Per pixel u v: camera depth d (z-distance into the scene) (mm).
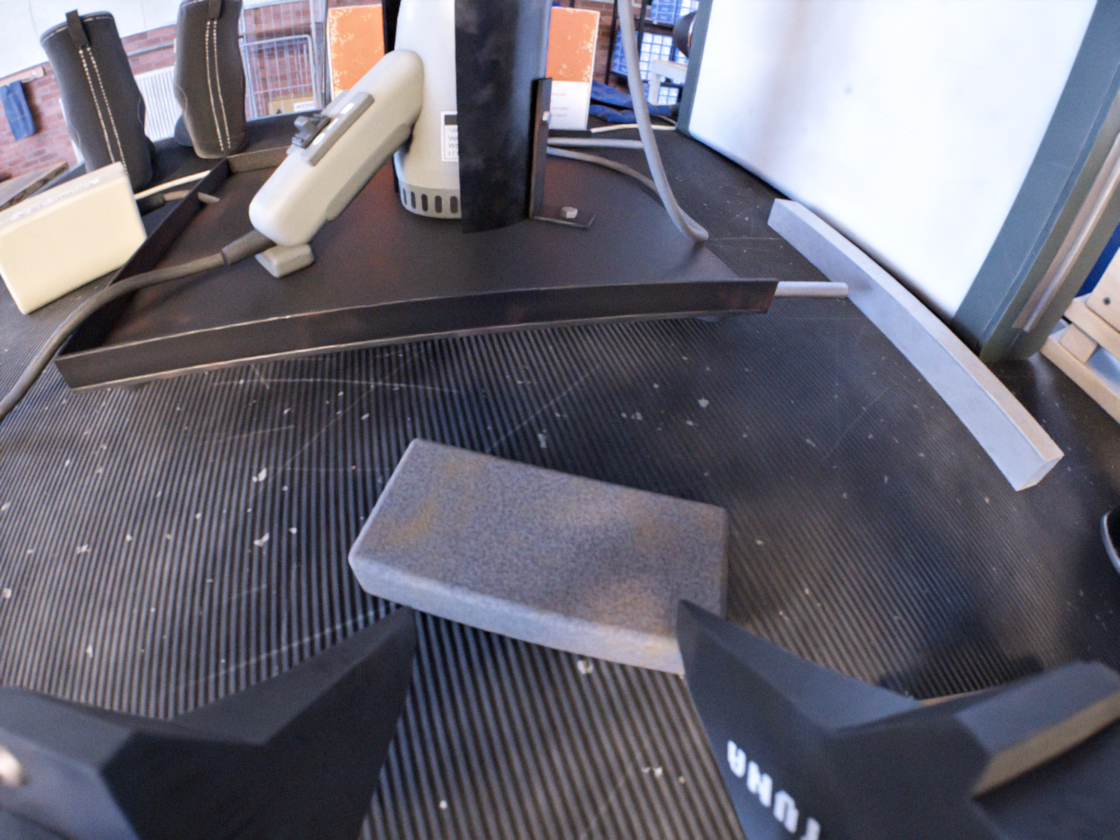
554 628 120
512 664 129
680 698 124
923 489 188
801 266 339
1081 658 124
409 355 222
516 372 219
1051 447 180
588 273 258
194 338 173
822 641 137
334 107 221
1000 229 234
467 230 283
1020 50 181
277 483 164
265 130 568
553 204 329
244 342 183
